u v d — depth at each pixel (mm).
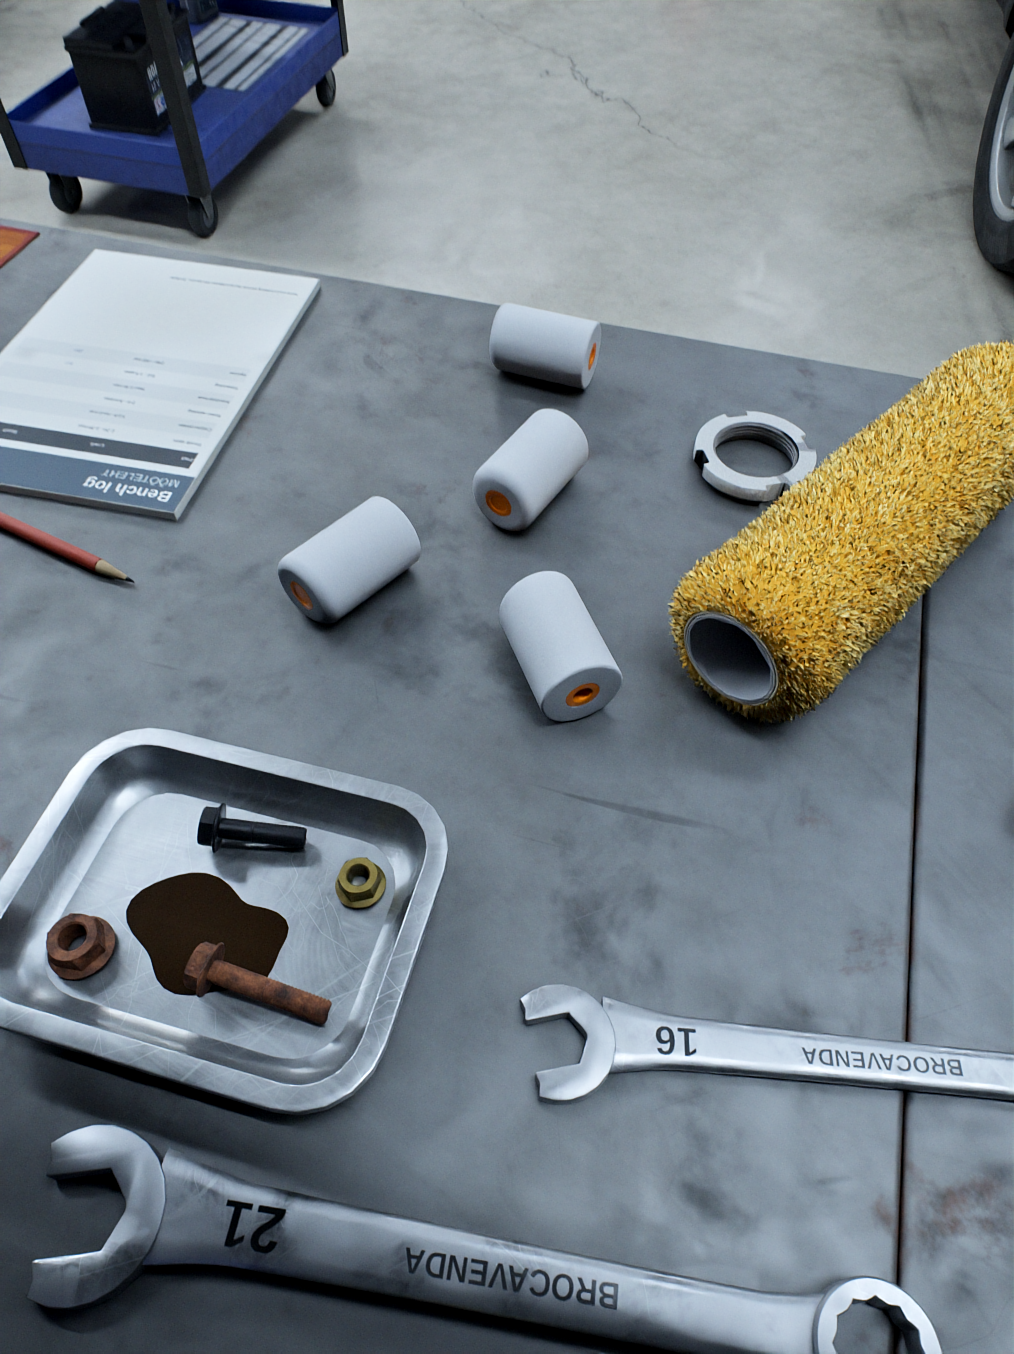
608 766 372
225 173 2239
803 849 352
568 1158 288
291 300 558
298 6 2622
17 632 411
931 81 2911
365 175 2520
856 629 354
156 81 2169
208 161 2162
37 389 505
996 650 409
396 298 569
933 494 378
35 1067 303
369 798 334
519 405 508
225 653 405
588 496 466
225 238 2321
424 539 447
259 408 505
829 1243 276
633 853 350
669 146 2636
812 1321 257
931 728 385
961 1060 300
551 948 328
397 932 316
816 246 2323
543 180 2512
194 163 2113
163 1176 278
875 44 3081
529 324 495
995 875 346
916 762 378
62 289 562
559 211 2414
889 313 2151
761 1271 271
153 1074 279
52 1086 300
